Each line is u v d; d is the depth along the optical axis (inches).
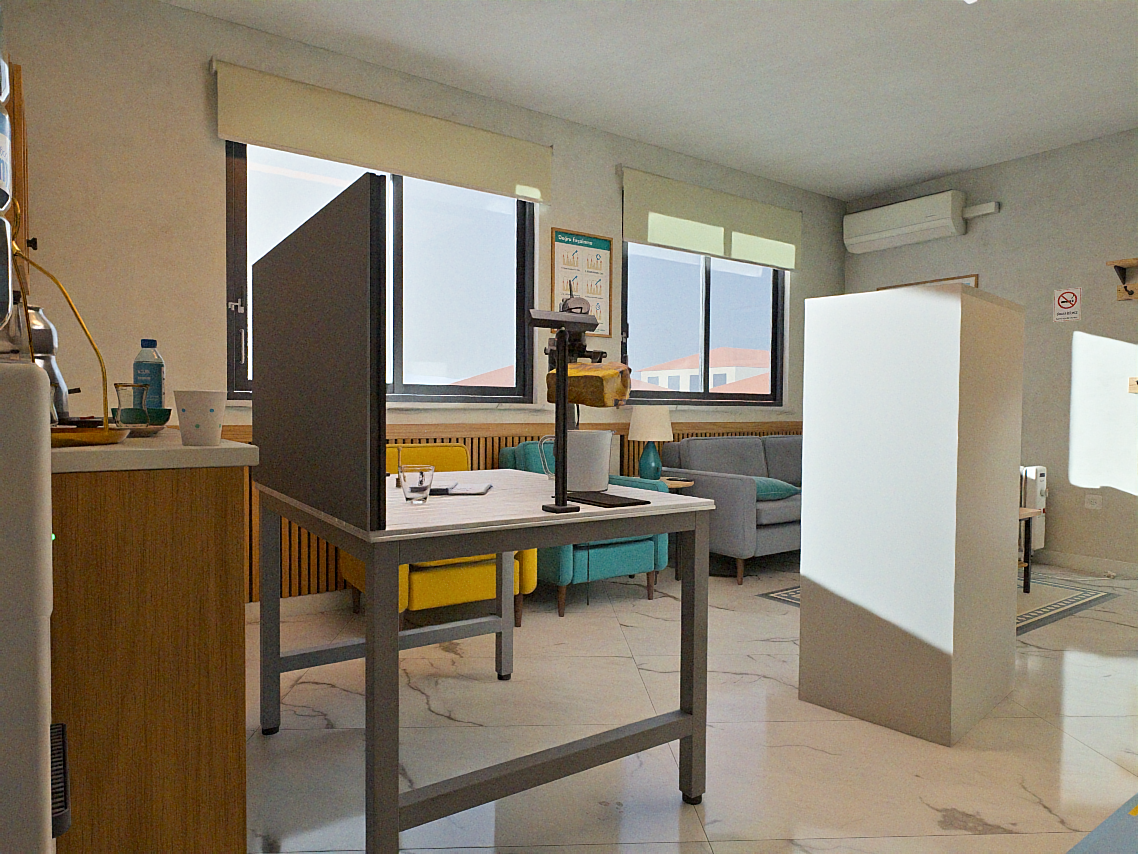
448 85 145.51
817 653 92.55
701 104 153.65
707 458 174.70
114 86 112.72
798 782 73.57
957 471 80.55
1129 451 166.13
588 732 84.53
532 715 89.07
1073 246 174.76
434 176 141.67
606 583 156.45
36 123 107.21
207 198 120.75
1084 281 172.98
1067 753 80.29
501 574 99.75
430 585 113.74
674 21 120.81
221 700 42.05
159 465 39.87
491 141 148.78
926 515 82.80
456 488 75.23
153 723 40.06
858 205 221.00
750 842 63.31
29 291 104.32
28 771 25.23
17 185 82.57
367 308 49.67
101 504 38.35
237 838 42.78
